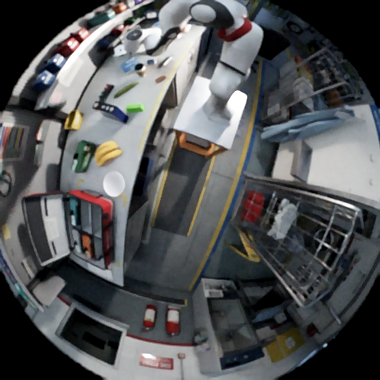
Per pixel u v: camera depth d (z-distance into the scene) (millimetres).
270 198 1557
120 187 688
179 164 1566
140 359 408
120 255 774
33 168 352
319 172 619
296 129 837
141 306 1348
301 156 767
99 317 793
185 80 1060
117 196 701
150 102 616
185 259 1819
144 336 828
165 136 1377
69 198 561
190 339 948
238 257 1885
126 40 196
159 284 1903
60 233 518
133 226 1053
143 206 1279
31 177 346
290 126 841
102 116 601
